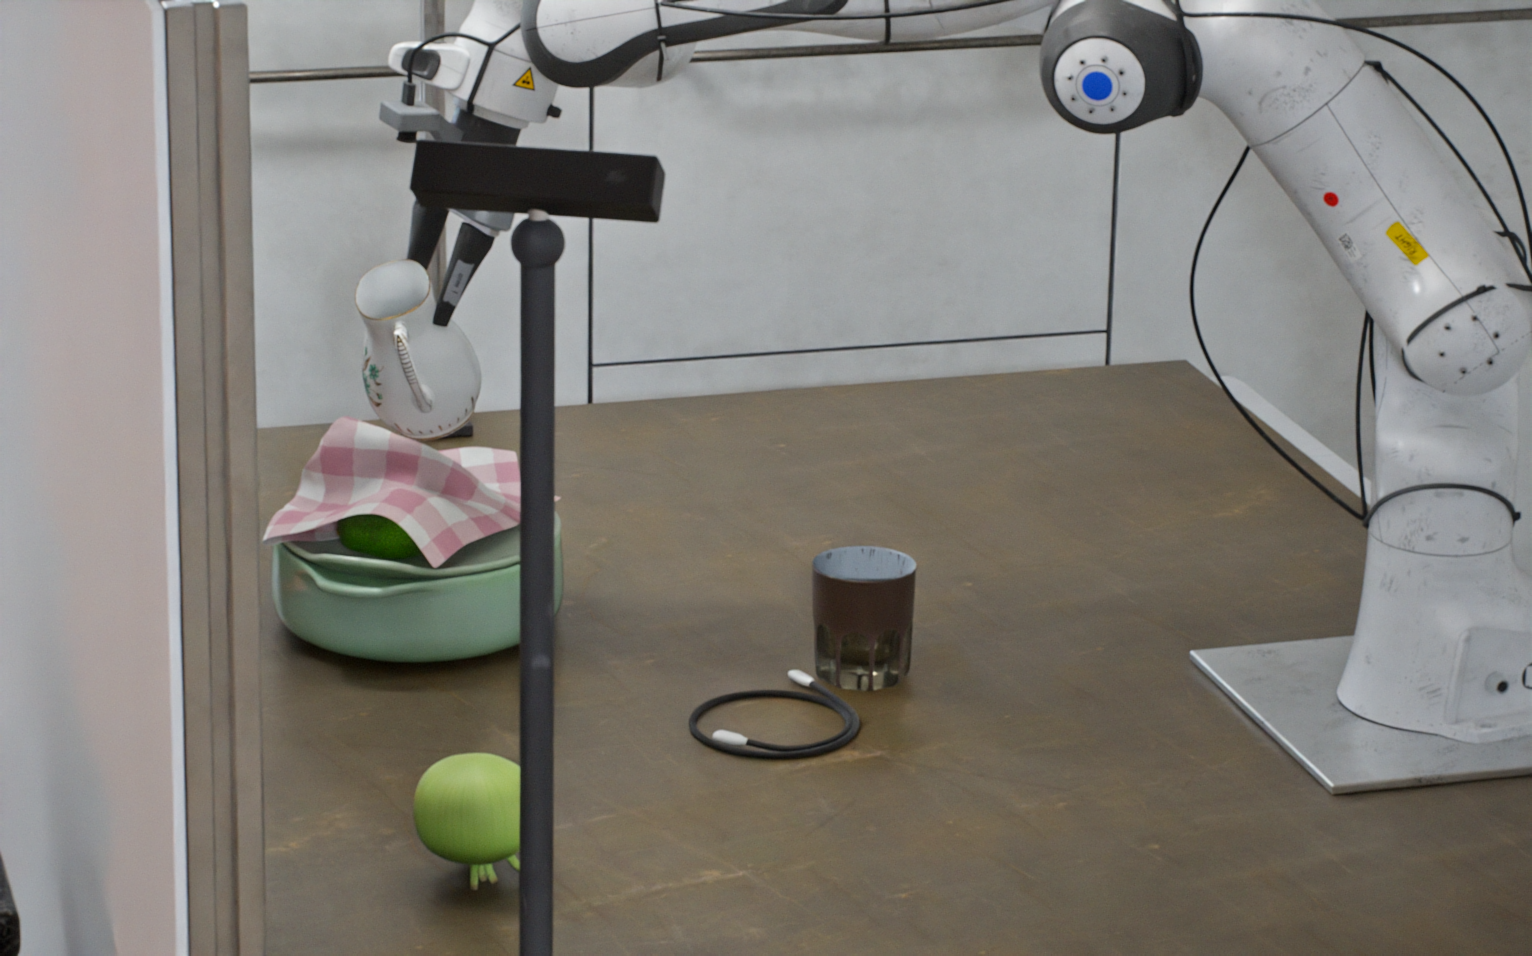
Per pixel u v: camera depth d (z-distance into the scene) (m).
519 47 3.511
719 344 4.501
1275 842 3.298
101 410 2.393
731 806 3.343
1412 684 3.482
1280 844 3.295
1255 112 3.363
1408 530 3.457
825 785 3.384
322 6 4.281
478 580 3.573
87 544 2.489
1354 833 3.317
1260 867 3.255
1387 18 4.543
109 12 2.249
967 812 3.340
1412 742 3.464
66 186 2.458
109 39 2.257
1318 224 3.399
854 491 4.026
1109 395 4.304
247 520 2.212
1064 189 4.549
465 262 3.547
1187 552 3.888
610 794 3.361
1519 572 3.505
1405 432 3.452
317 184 4.335
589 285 4.461
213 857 2.265
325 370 4.398
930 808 3.346
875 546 3.889
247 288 2.174
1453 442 3.436
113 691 2.432
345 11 4.288
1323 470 4.103
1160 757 3.448
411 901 3.174
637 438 4.157
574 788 3.371
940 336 4.564
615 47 3.398
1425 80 4.619
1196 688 3.586
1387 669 3.493
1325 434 4.719
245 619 2.229
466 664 3.608
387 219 4.366
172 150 2.142
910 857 3.260
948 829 3.310
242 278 2.172
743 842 3.281
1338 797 3.381
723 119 4.426
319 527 3.648
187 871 2.264
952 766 3.424
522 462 2.285
